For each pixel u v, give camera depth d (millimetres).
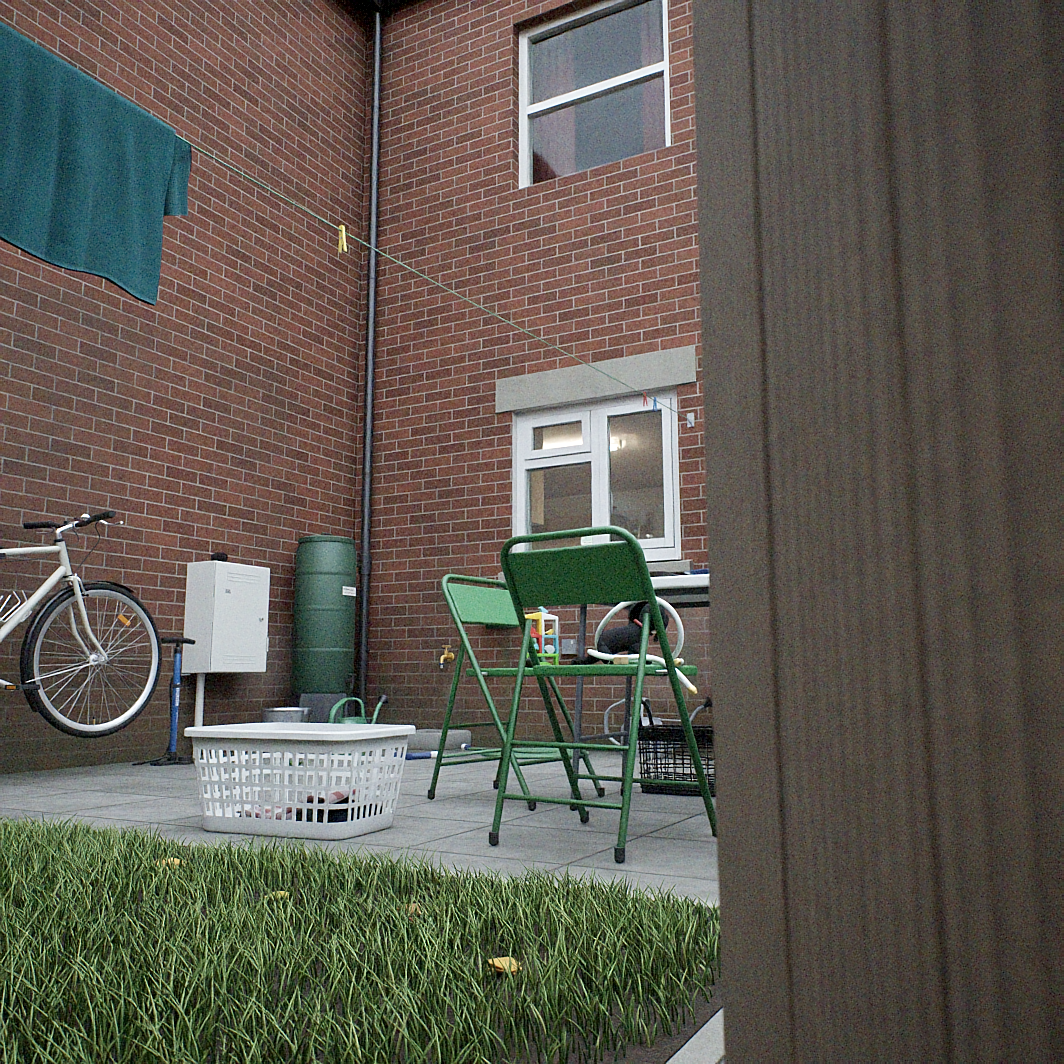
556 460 5884
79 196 1884
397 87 6873
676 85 5765
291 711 5175
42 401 4542
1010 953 136
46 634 4469
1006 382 136
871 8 193
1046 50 126
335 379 6456
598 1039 1043
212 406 5472
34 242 1811
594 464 5752
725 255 344
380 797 2612
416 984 1118
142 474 5011
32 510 4454
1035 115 129
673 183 5685
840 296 213
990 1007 143
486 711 5823
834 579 218
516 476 6005
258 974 1197
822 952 230
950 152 155
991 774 142
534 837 2508
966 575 149
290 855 2036
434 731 5912
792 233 254
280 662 5796
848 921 210
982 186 144
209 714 5284
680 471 5416
